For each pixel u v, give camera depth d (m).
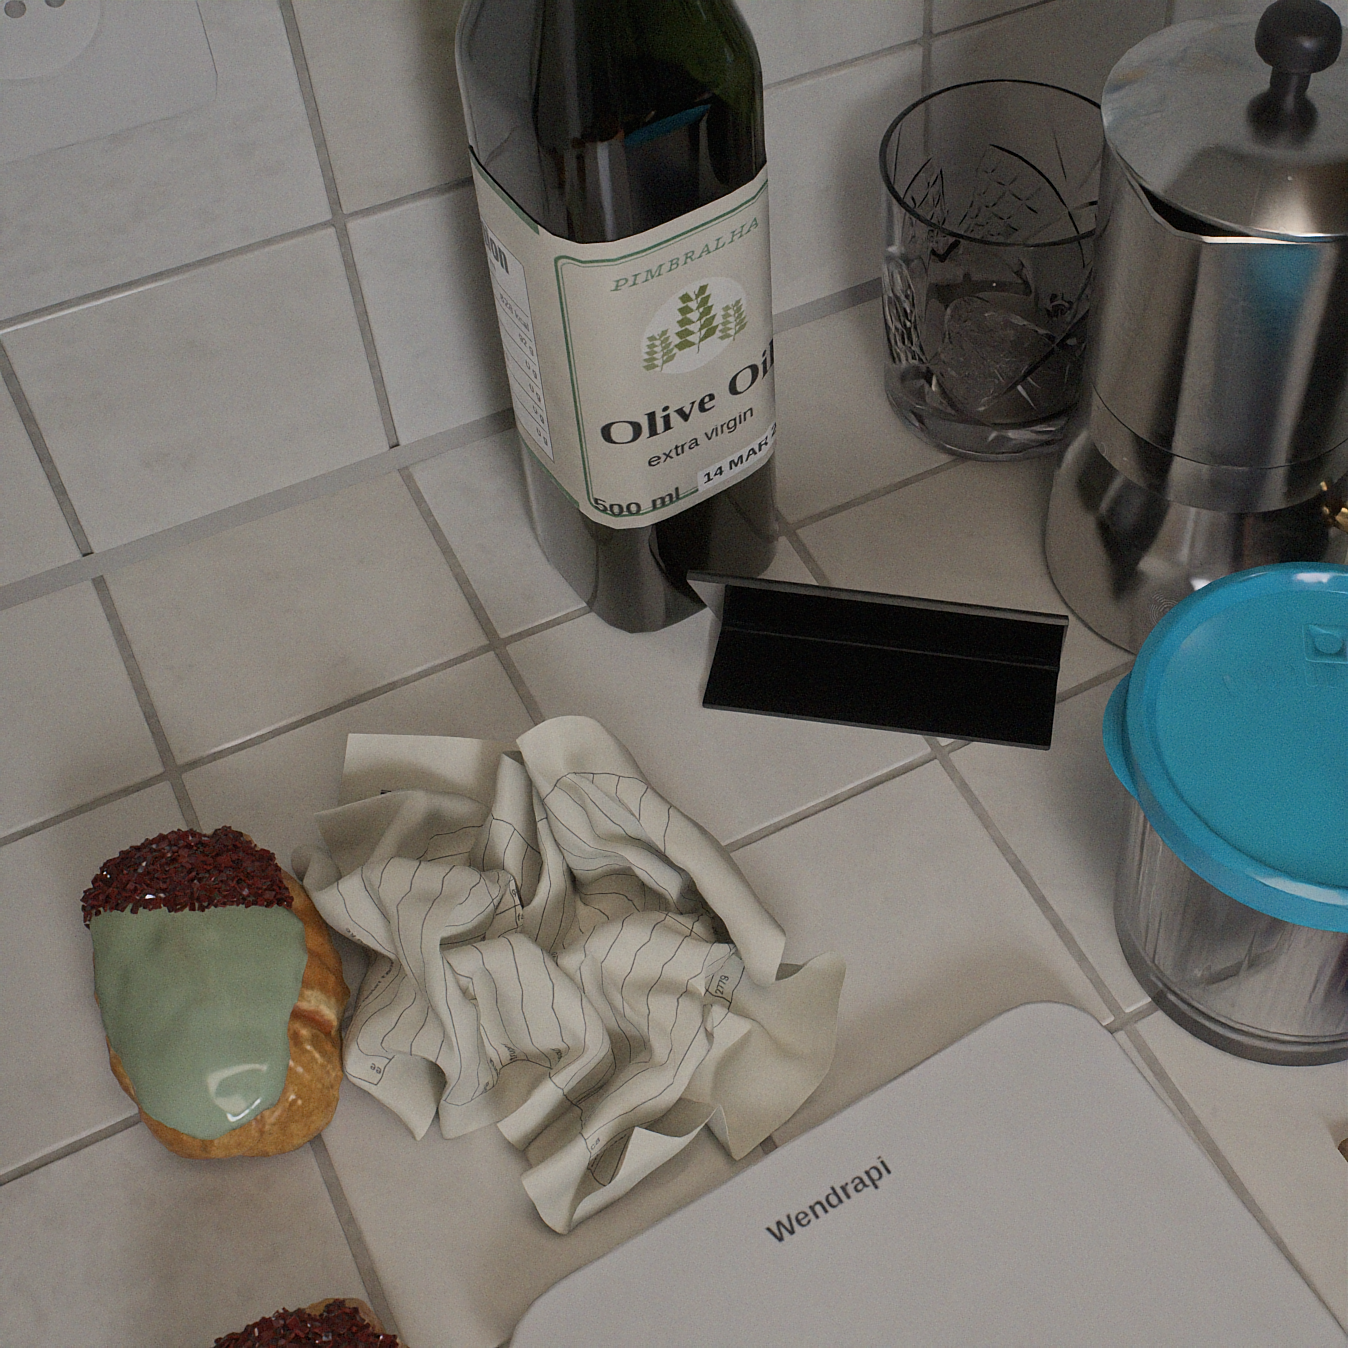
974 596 0.632
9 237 0.533
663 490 0.567
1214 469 0.553
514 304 0.538
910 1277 0.470
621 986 0.504
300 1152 0.503
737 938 0.499
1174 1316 0.466
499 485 0.655
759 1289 0.467
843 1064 0.524
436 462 0.661
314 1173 0.499
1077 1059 0.509
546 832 0.533
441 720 0.592
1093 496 0.591
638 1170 0.478
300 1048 0.485
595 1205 0.487
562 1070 0.487
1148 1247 0.477
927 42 0.659
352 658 0.606
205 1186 0.496
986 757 0.591
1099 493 0.589
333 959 0.508
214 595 0.620
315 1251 0.487
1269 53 0.490
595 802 0.531
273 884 0.509
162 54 0.510
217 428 0.614
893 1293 0.467
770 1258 0.472
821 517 0.653
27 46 0.492
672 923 0.517
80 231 0.542
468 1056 0.480
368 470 0.654
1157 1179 0.488
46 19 0.490
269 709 0.592
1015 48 0.678
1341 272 0.496
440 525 0.643
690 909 0.539
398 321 0.621
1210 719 0.490
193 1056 0.473
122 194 0.541
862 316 0.716
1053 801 0.582
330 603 0.620
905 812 0.577
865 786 0.584
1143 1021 0.536
